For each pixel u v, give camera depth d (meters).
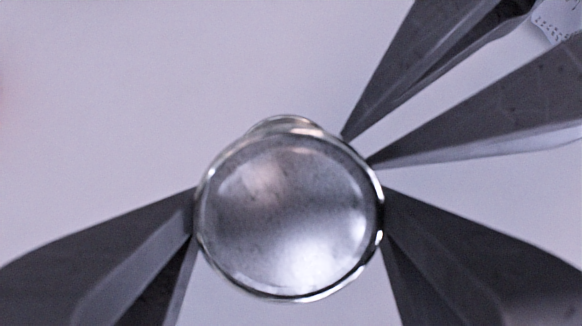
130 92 0.286
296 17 0.295
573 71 0.106
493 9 0.143
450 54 0.141
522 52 0.285
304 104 0.281
